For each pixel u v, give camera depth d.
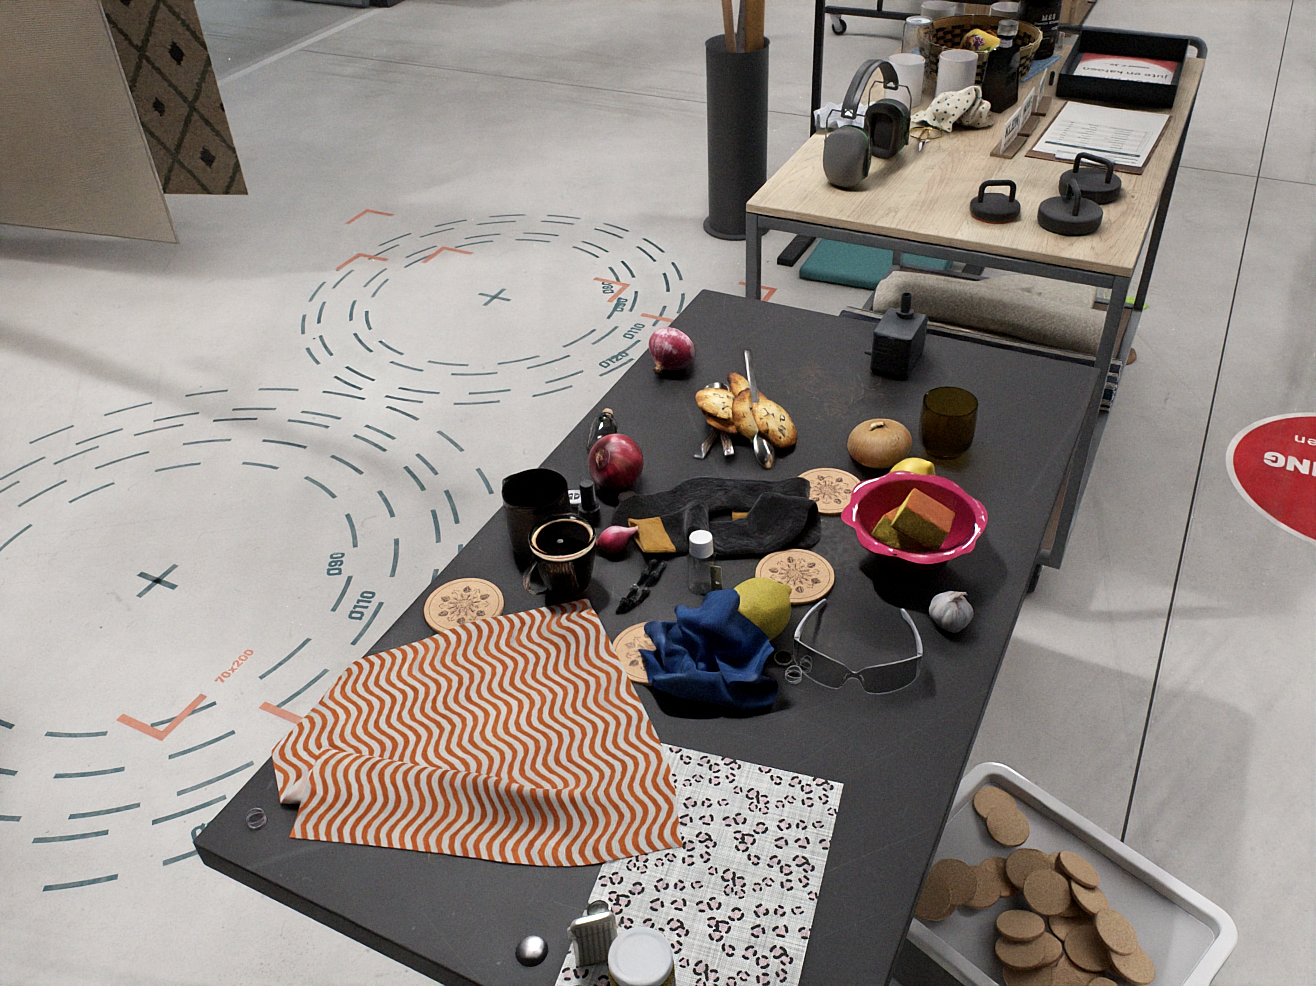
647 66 5.320
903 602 1.404
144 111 3.833
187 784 2.173
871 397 1.757
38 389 3.320
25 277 3.896
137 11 3.617
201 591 2.601
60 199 3.735
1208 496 2.706
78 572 2.672
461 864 1.141
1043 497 1.550
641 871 1.124
